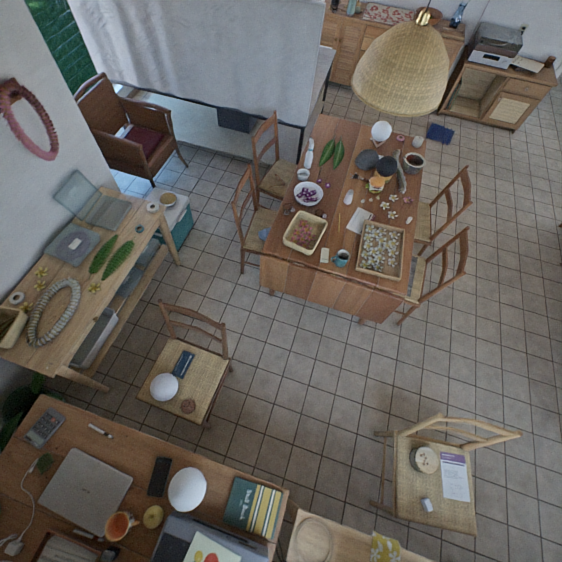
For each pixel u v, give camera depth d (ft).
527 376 8.208
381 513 6.600
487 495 6.866
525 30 11.446
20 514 4.376
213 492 4.626
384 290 6.794
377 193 7.725
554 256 10.187
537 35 11.468
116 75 9.151
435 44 4.192
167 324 6.099
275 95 8.271
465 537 6.484
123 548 4.265
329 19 11.777
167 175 10.936
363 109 13.464
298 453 7.047
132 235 6.746
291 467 6.908
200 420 5.928
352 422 7.424
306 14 6.583
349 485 6.809
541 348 8.610
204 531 4.027
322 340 8.359
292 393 7.663
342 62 12.865
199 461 4.805
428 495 5.556
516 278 9.684
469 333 8.702
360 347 8.327
